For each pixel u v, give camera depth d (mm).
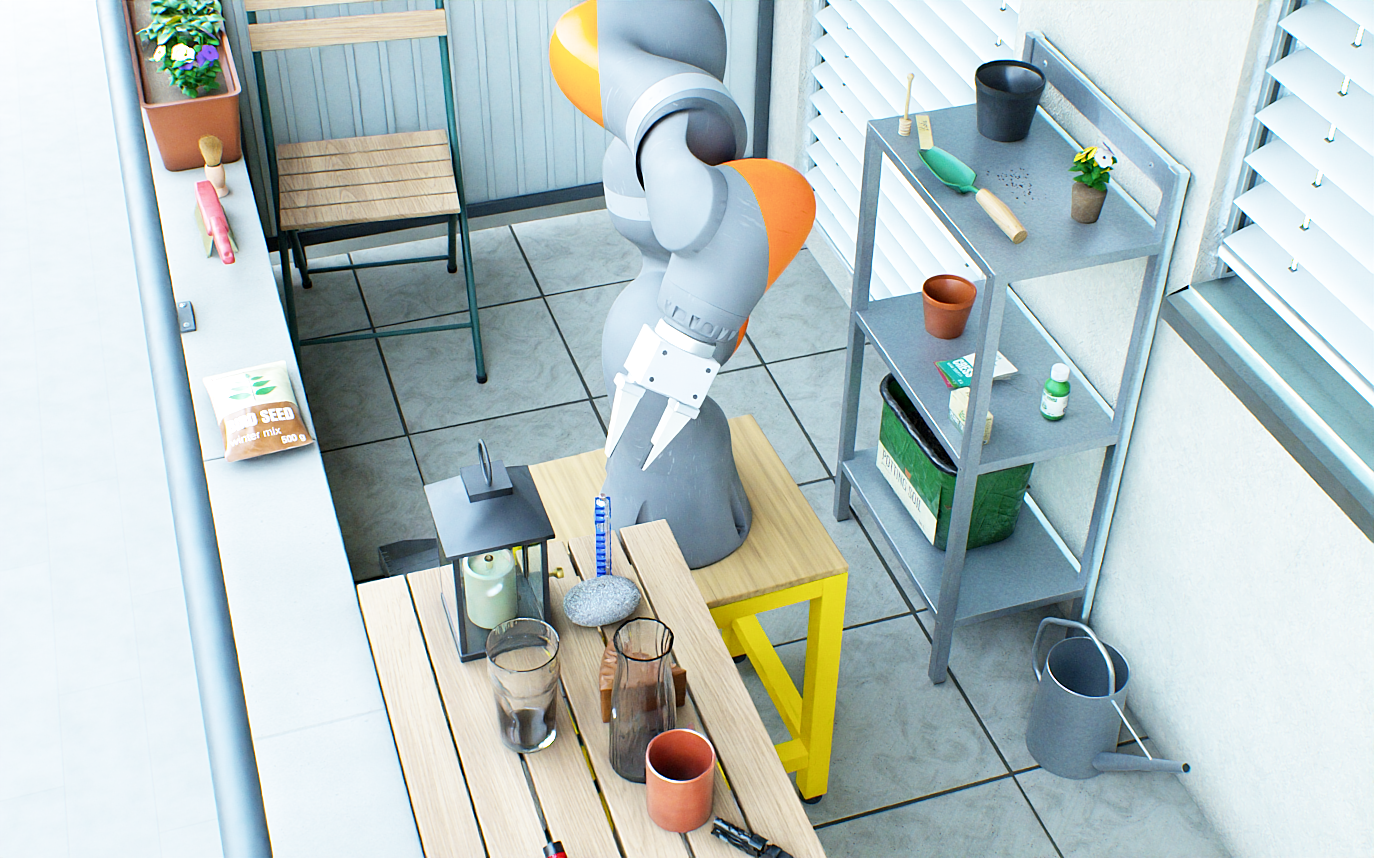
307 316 3958
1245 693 2665
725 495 2512
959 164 2727
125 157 2393
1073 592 3054
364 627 2208
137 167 2367
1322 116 2239
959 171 2722
